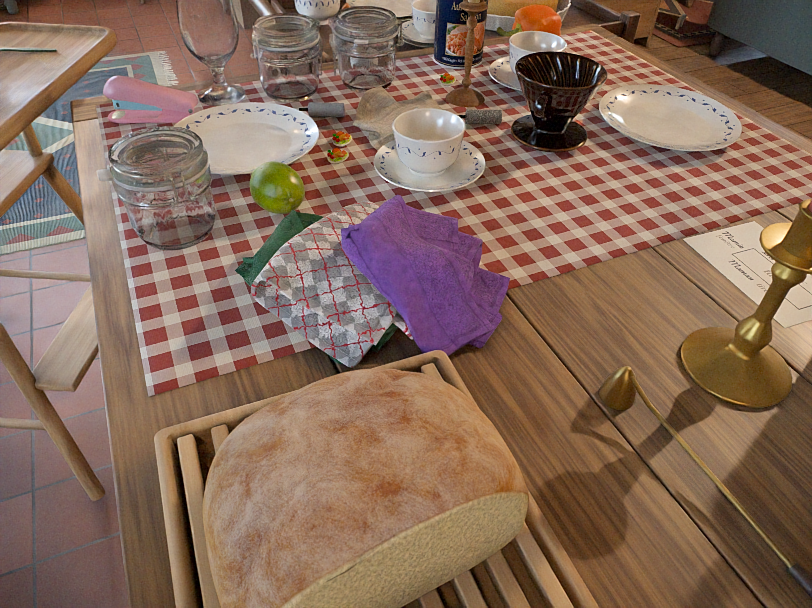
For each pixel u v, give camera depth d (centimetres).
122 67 279.2
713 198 76.3
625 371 50.7
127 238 67.4
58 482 128.4
